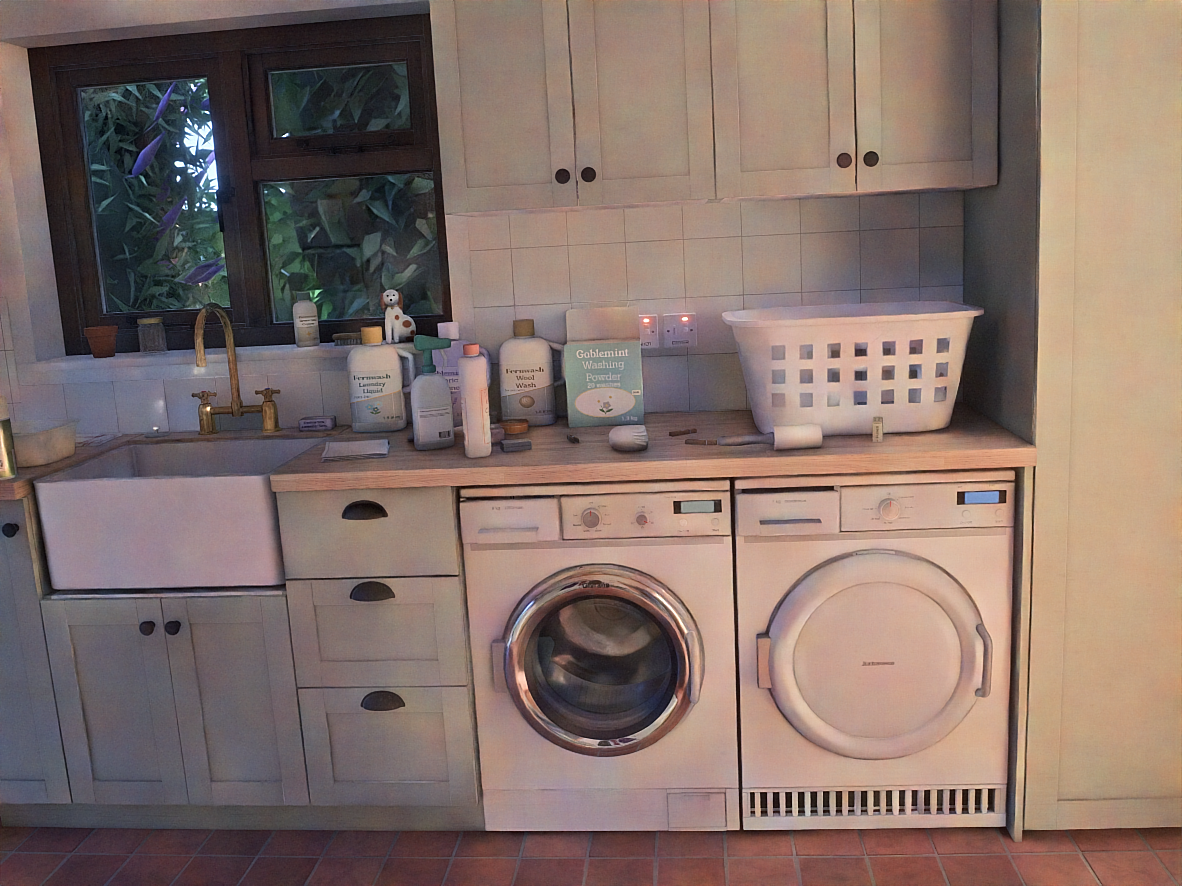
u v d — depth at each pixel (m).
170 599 2.478
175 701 2.525
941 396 2.606
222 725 2.535
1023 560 2.298
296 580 2.444
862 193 2.580
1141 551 2.281
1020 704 2.356
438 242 3.048
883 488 2.328
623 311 2.809
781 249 2.801
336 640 2.471
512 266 2.867
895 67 2.398
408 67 2.972
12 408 3.058
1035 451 2.228
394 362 2.816
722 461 2.287
